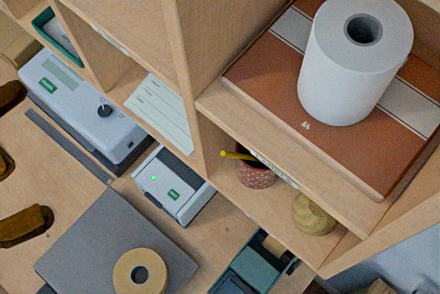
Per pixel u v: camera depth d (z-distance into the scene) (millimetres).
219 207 1163
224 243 1132
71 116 1080
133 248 1088
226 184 769
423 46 517
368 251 473
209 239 1136
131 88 836
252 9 472
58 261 1083
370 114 469
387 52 374
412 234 366
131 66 844
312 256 725
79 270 1075
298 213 684
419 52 514
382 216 453
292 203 755
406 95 475
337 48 377
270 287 984
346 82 386
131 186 1189
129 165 1190
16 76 1310
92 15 544
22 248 1142
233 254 1122
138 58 525
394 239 400
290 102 476
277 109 474
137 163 1210
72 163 1215
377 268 1285
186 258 1077
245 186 767
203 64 463
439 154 416
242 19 468
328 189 464
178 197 1041
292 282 1096
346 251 535
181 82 480
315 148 460
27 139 1242
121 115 1077
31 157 1224
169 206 1035
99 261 1080
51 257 1087
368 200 459
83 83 1109
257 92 481
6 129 1254
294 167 473
